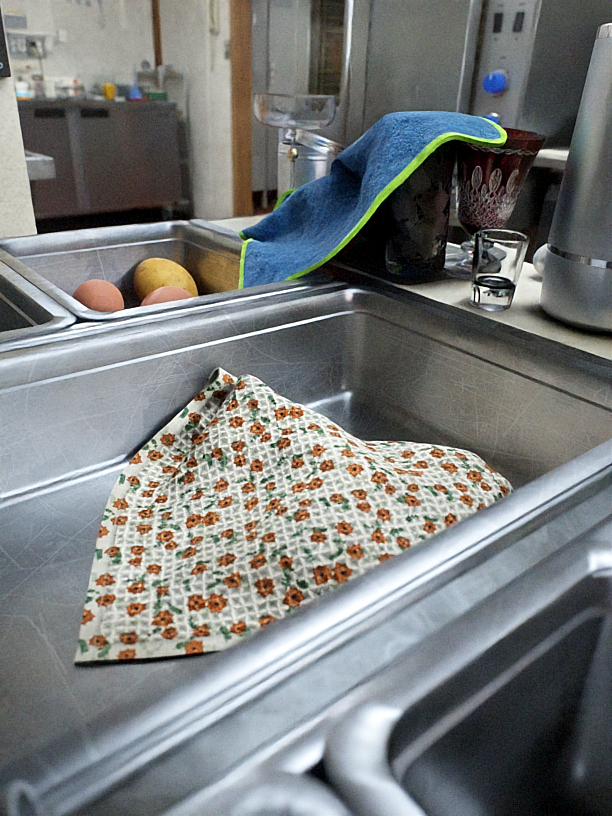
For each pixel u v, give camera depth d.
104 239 0.797
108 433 0.493
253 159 5.554
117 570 0.398
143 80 5.122
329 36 2.389
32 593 0.382
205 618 0.364
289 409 0.489
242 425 0.482
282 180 0.914
